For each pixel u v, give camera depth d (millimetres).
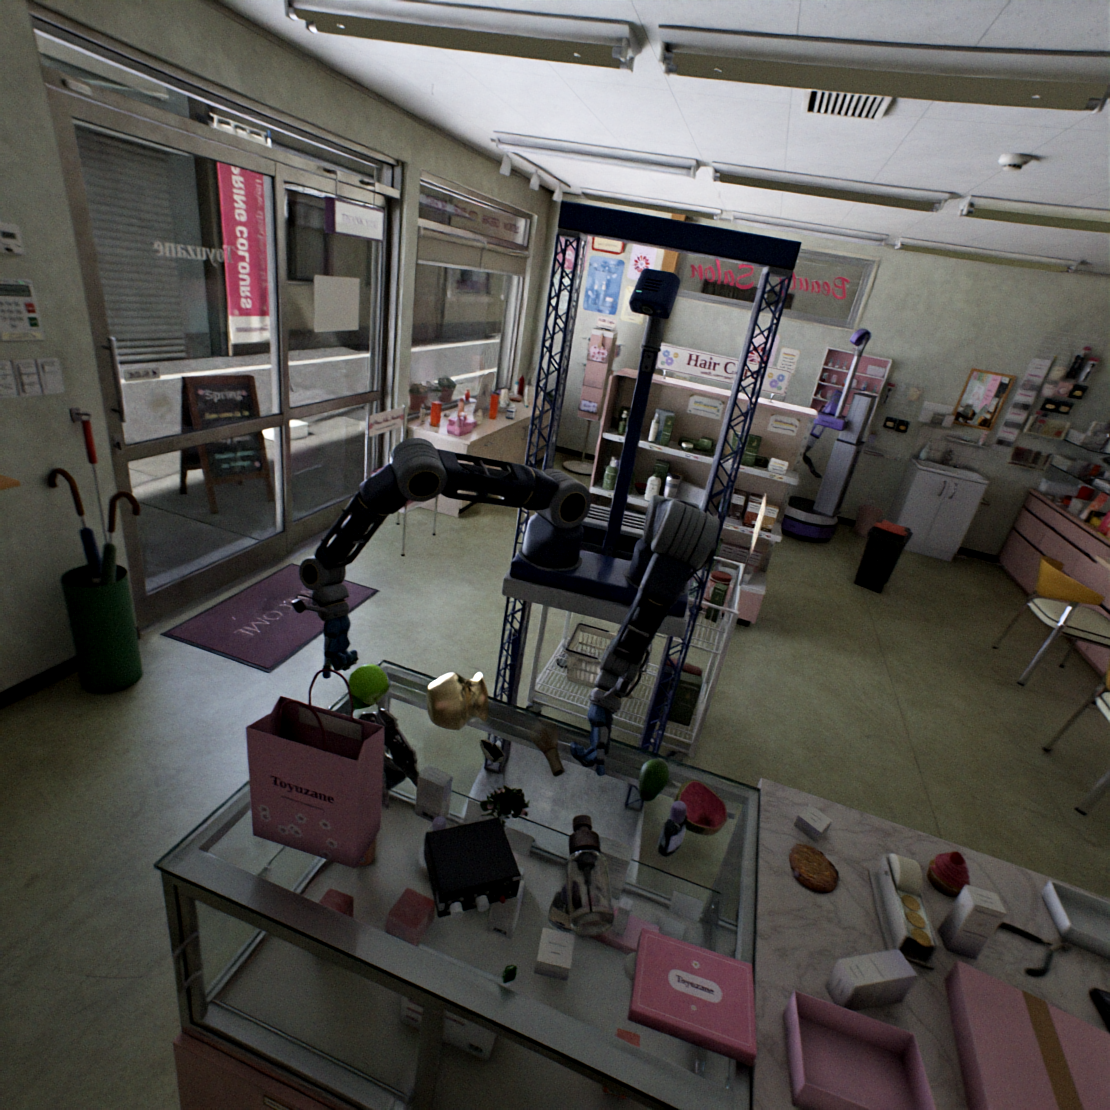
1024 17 1460
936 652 3997
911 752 2987
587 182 5014
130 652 2476
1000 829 2608
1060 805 2819
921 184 3088
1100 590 4284
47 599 2369
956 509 5503
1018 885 1154
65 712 2345
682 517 1048
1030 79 1663
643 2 1690
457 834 989
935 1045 870
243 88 2593
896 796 2684
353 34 2193
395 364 4247
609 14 1802
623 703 2698
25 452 2164
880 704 3328
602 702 1204
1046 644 3672
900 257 5314
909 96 1805
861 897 1068
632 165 3565
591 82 2440
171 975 1612
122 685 2488
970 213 3189
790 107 2302
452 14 1972
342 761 877
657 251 5869
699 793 1158
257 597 3255
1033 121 2056
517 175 5158
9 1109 1361
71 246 2136
